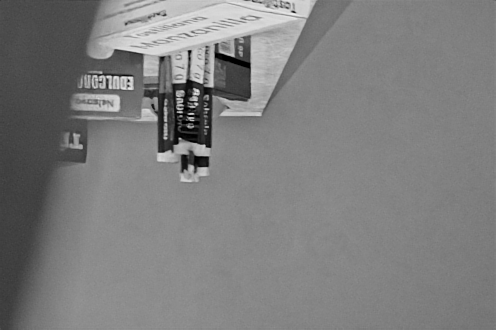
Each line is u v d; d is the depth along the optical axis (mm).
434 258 1529
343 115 1542
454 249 1531
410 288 1523
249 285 1513
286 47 1137
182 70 909
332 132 1539
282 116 1537
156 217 1516
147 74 1271
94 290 1502
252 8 654
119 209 1514
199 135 910
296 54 1547
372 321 1516
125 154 1522
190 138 903
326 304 1516
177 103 907
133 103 1082
